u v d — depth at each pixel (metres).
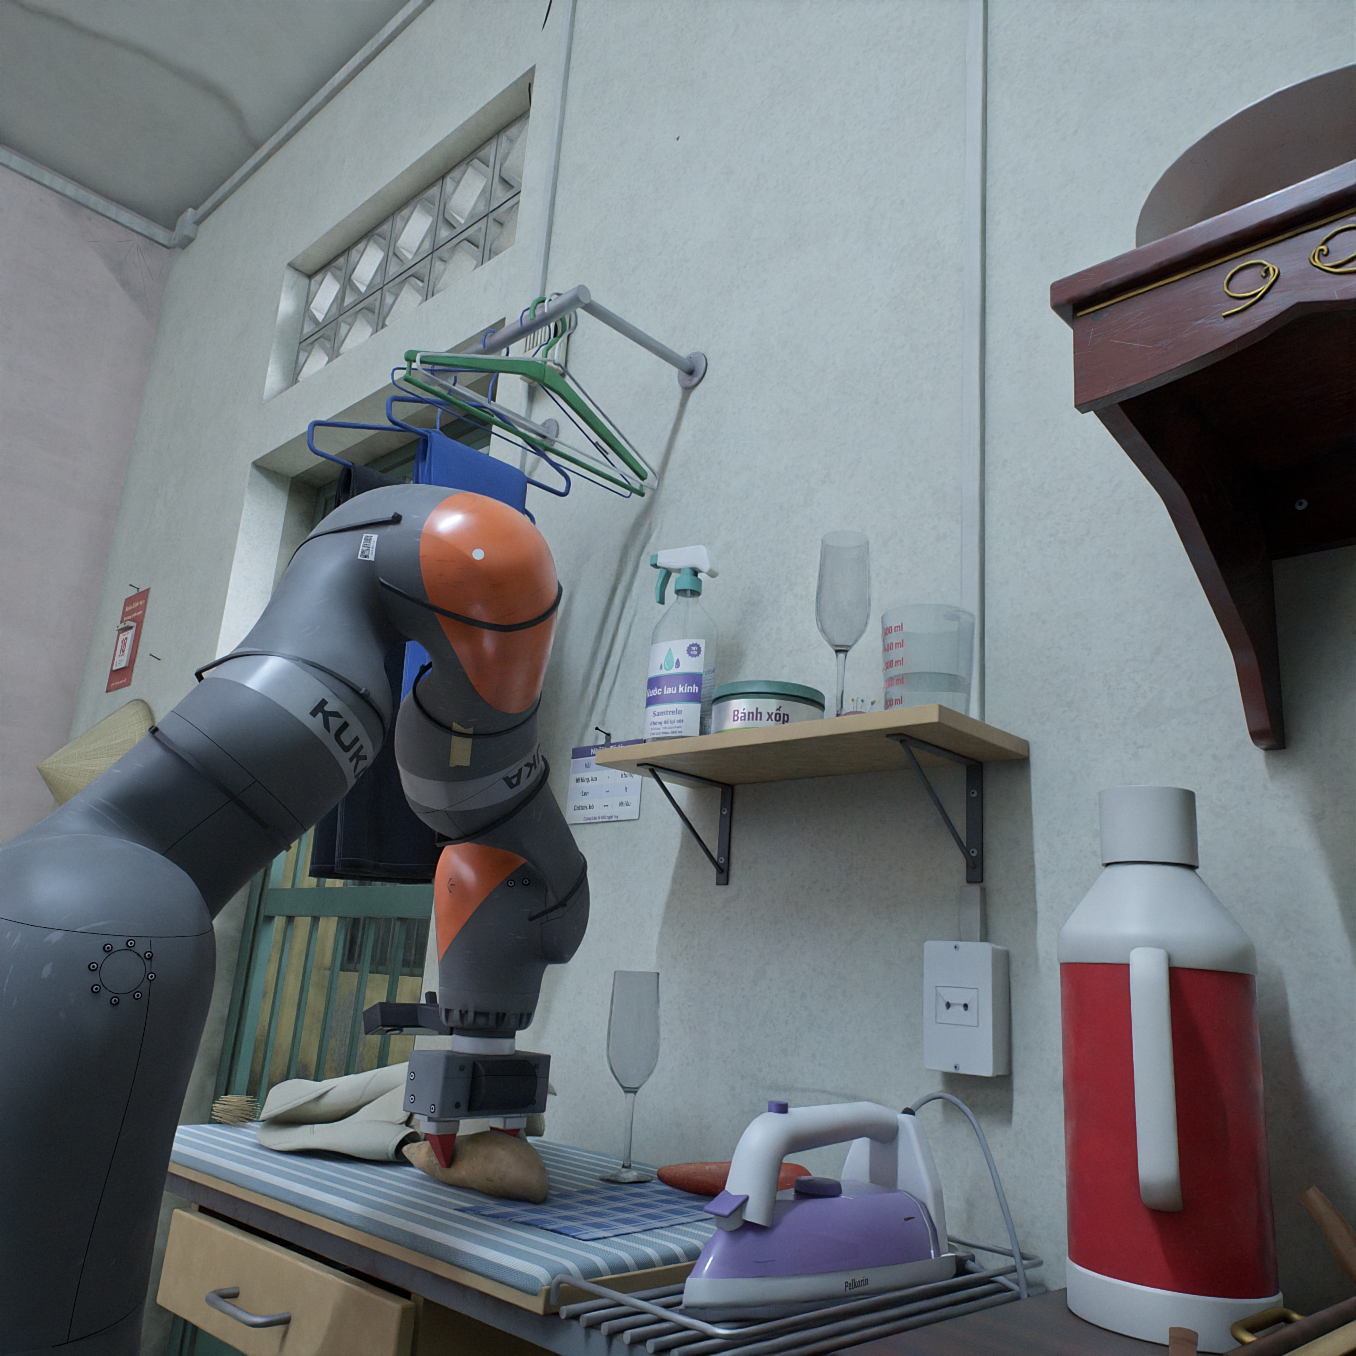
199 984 0.712
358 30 2.846
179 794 0.797
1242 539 0.972
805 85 1.647
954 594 1.256
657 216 1.830
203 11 2.830
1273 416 0.939
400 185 2.615
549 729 1.709
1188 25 1.224
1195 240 0.748
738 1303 0.821
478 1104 1.087
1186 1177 0.781
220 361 3.119
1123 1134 0.805
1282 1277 0.896
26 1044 0.636
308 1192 1.065
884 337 1.421
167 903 0.708
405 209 2.664
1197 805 1.021
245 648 0.843
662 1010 1.413
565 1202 1.064
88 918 0.669
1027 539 1.208
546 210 2.055
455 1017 1.120
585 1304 0.832
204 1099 2.514
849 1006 1.225
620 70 2.014
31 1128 0.635
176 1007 0.689
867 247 1.480
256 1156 1.216
